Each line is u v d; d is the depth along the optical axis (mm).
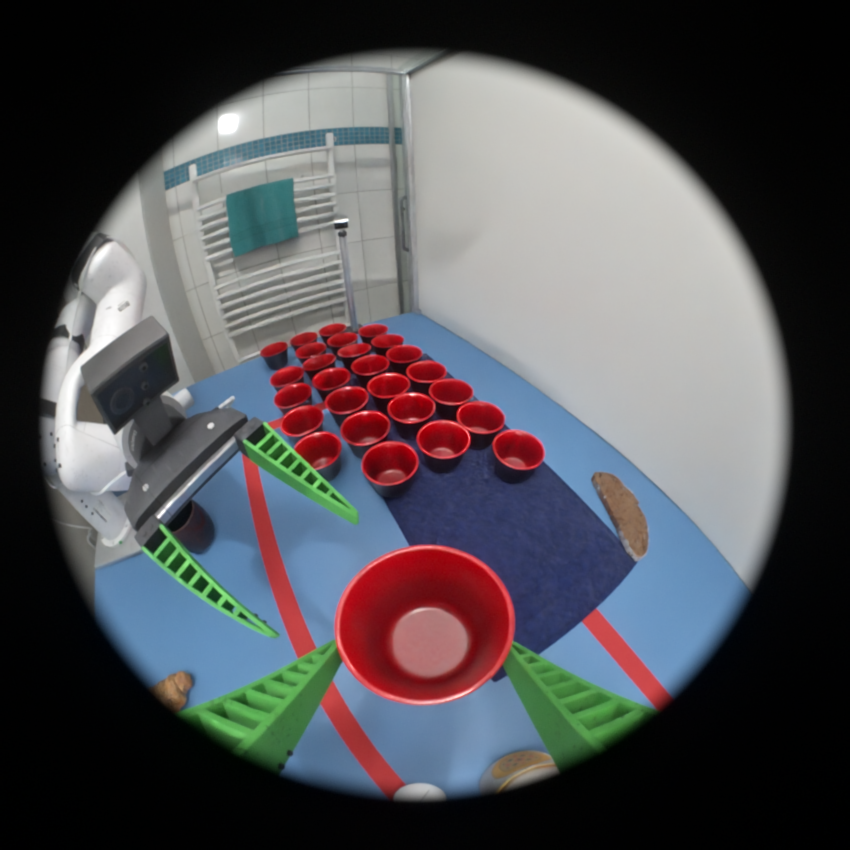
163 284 663
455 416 569
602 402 516
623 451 501
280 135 703
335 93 645
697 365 307
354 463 523
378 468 482
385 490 430
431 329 928
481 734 199
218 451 192
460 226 665
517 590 340
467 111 414
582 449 525
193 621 286
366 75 614
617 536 381
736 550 263
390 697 87
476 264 683
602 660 245
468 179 554
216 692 210
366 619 139
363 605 139
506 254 583
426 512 440
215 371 1214
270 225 882
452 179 596
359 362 676
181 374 827
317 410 552
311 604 335
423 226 799
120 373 109
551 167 367
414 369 651
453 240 715
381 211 1165
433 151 588
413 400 571
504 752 173
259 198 799
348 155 909
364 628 135
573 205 381
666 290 311
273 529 421
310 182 925
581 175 329
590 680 227
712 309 248
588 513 416
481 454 523
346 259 775
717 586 257
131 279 233
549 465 501
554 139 318
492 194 523
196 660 239
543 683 68
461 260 726
